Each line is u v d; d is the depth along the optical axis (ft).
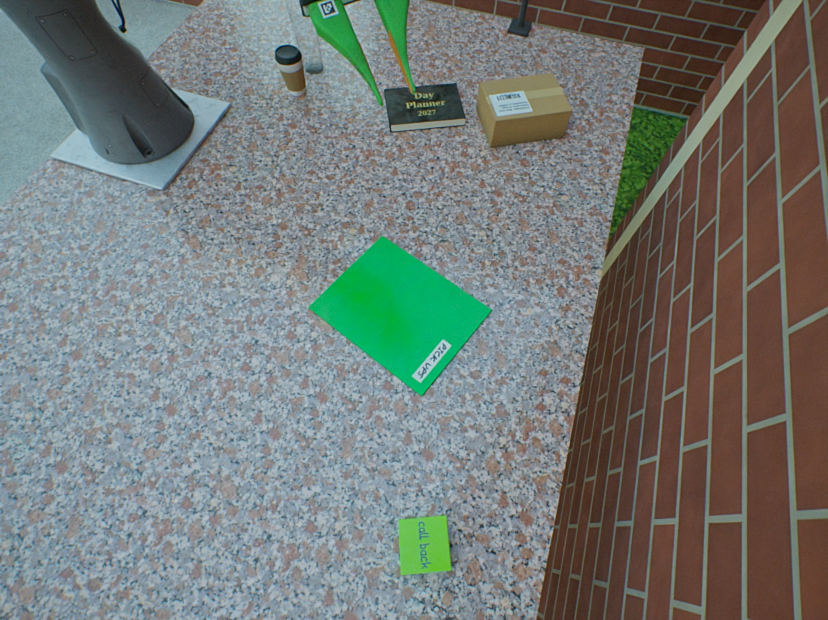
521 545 2.284
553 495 2.393
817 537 1.326
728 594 1.615
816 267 1.666
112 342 2.751
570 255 3.091
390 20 1.673
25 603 2.142
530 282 2.989
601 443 3.387
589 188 3.368
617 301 4.076
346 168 3.422
